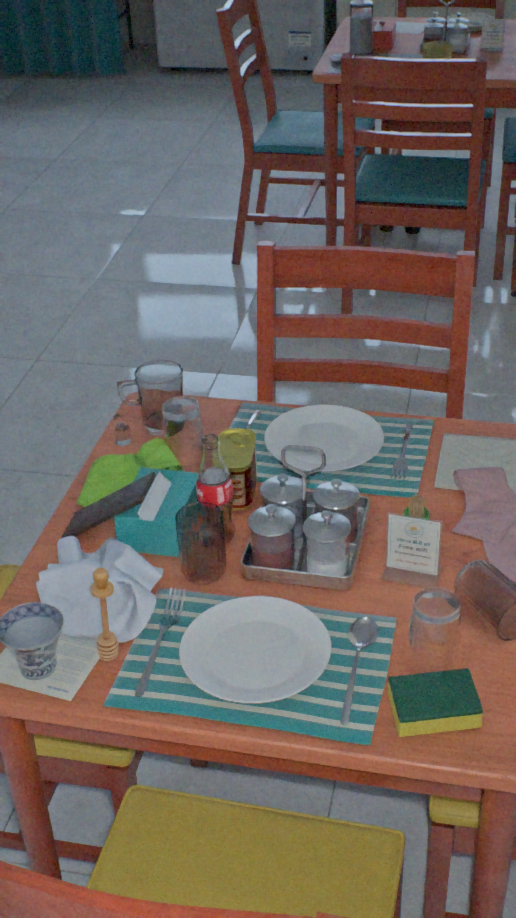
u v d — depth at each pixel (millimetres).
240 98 3858
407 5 4416
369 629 1487
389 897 1504
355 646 1454
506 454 1808
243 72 3914
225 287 4059
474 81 3176
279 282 2188
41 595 1497
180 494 1657
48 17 6094
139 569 1517
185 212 4646
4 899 1052
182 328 3813
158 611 1534
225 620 1496
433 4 4404
